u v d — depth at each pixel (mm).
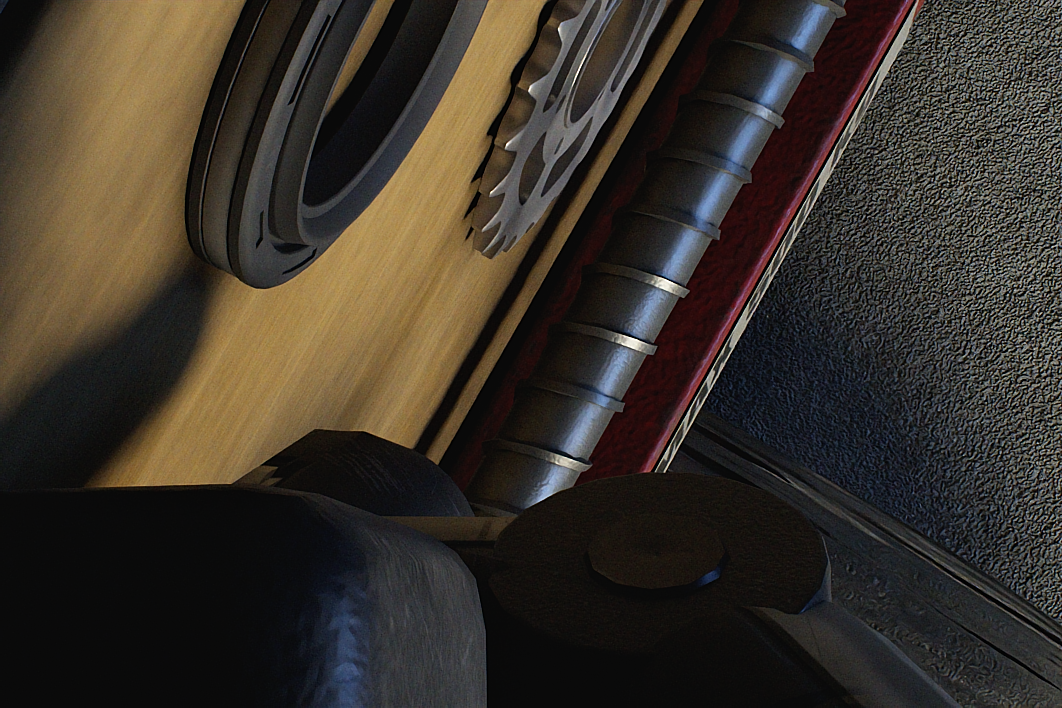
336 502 60
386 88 265
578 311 418
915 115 747
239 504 57
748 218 453
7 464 223
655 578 163
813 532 167
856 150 746
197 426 277
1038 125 744
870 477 728
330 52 225
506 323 438
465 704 71
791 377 735
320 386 325
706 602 161
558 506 172
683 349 448
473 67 315
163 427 264
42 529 57
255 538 56
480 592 164
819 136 455
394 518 175
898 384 733
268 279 247
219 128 225
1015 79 747
